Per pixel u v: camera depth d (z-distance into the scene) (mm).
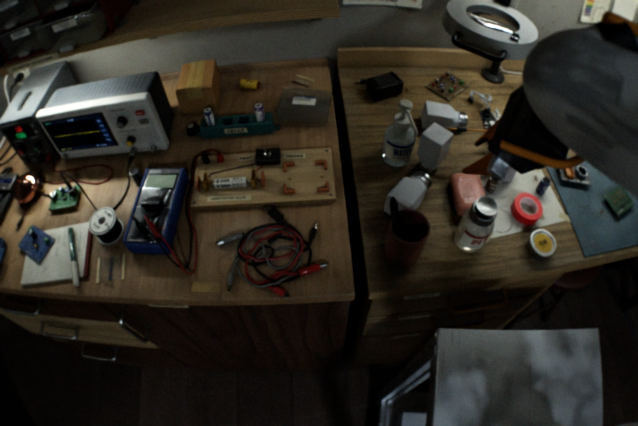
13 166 806
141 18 590
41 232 669
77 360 1250
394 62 941
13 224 694
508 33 467
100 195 735
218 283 618
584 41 168
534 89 212
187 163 777
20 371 1186
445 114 775
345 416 1157
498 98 882
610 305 1299
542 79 201
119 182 754
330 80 926
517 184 719
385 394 990
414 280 611
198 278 623
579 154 193
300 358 1027
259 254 649
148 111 699
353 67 952
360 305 853
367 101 873
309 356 1010
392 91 863
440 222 675
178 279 622
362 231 671
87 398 1158
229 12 569
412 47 919
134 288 611
